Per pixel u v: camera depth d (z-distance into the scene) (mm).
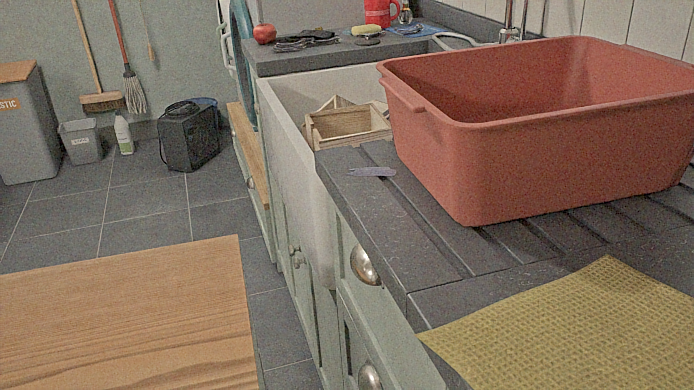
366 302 879
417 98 690
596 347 508
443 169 689
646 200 733
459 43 1534
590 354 501
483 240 673
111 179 3062
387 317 774
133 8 3223
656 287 576
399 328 727
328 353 1375
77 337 765
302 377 1714
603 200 726
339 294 1045
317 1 1792
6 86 2831
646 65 794
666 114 667
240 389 666
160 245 2434
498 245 672
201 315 790
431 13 1806
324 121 1138
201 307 806
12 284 884
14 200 2904
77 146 3197
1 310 828
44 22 3125
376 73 1574
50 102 3319
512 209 691
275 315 1978
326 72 1530
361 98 1594
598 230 679
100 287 863
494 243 676
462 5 1627
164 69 3423
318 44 1618
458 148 631
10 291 868
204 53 3449
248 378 681
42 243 2507
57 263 2357
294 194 1201
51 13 3116
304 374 1725
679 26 939
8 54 3145
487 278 607
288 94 1526
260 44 1666
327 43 1615
